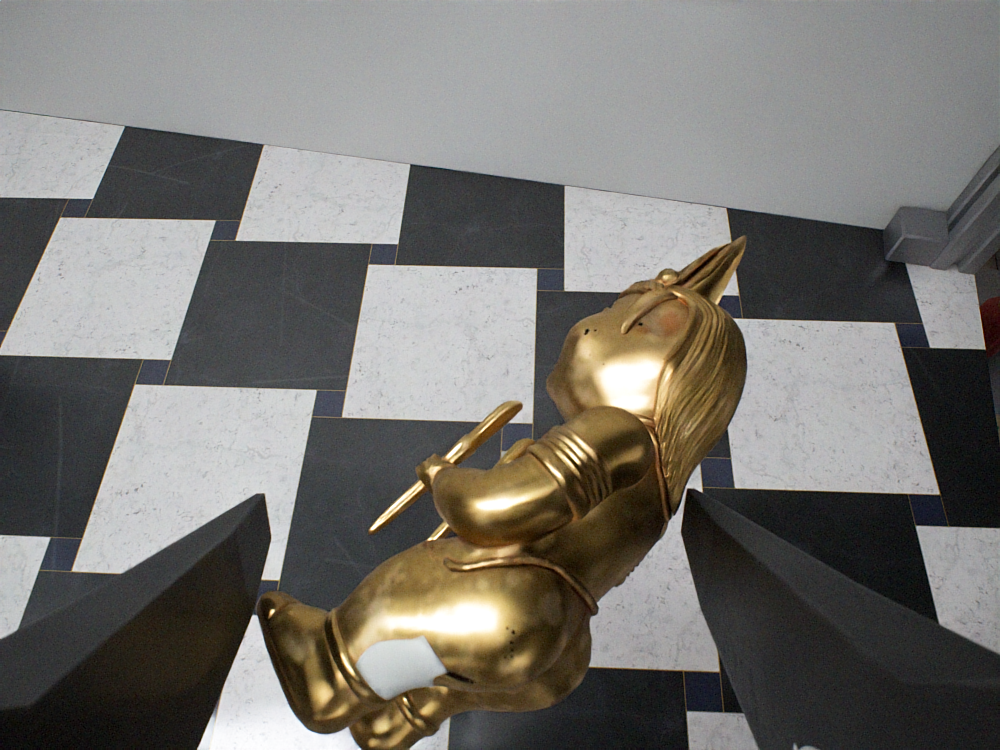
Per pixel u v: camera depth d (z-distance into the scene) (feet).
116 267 1.522
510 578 0.334
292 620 0.365
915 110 1.264
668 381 0.391
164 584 0.293
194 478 1.281
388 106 1.511
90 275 1.513
